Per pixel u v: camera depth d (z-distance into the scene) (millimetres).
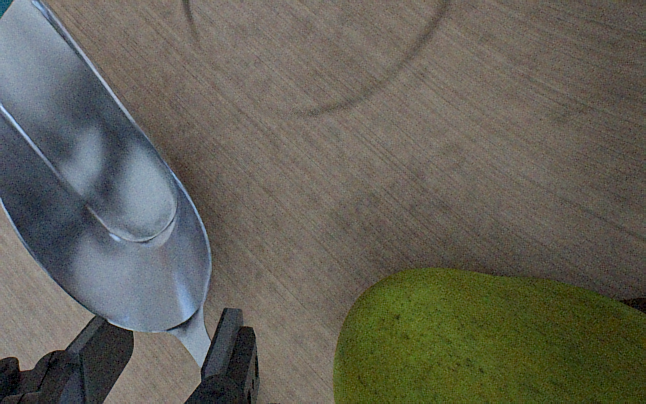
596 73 125
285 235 157
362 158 145
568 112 127
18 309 210
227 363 130
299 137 152
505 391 88
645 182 126
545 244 132
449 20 133
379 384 102
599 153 127
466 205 136
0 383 133
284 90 152
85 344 146
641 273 128
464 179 136
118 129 154
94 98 150
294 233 156
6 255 209
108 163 161
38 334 207
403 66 138
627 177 126
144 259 174
